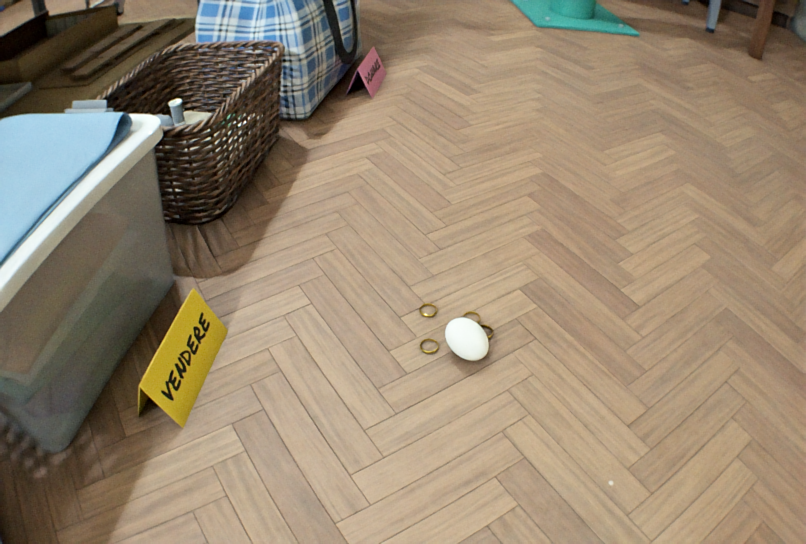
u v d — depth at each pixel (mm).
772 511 483
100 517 487
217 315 705
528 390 623
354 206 878
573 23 1644
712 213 888
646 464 545
